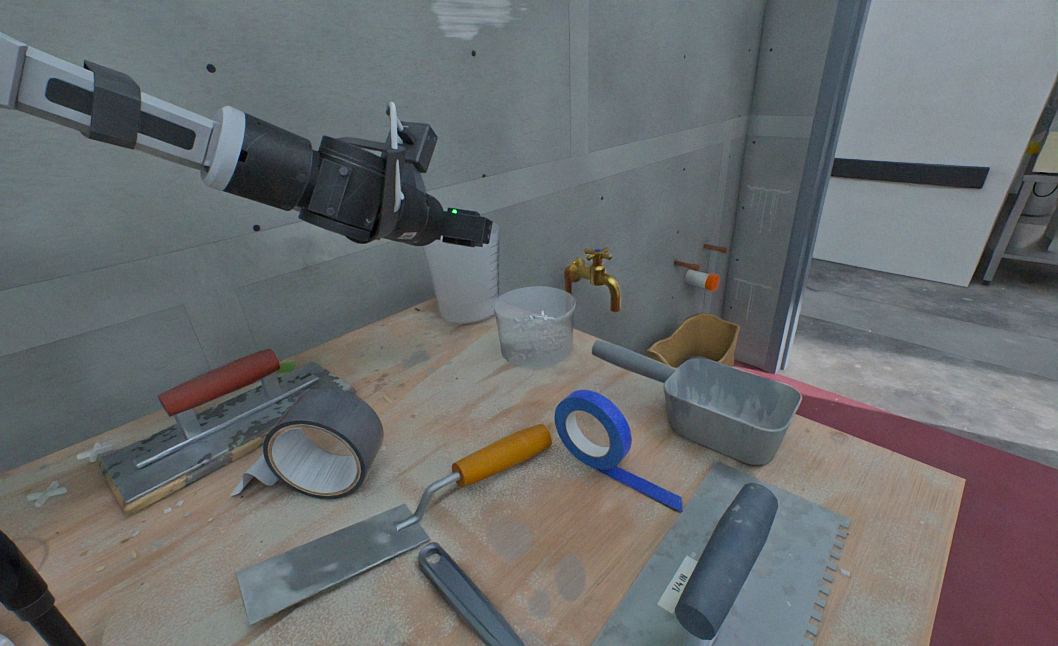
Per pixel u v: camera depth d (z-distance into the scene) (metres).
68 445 0.576
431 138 0.483
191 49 0.553
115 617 0.367
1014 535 1.272
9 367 0.522
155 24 0.527
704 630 0.281
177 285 0.606
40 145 0.492
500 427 0.539
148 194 0.562
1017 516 1.322
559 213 1.095
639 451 0.496
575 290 1.222
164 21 0.531
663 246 1.488
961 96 2.330
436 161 0.826
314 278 0.731
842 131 2.691
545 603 0.360
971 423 1.649
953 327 2.211
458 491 0.460
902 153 2.549
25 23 0.466
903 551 0.384
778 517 0.415
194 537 0.426
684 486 0.453
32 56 0.267
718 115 1.506
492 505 0.443
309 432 0.546
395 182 0.418
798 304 1.838
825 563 0.376
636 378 0.610
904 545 0.389
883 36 2.440
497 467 0.453
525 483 0.465
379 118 0.733
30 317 0.521
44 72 0.271
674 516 0.423
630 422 0.537
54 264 0.523
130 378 0.599
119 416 0.602
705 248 1.697
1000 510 1.340
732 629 0.336
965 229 2.488
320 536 0.421
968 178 2.391
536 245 1.069
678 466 0.475
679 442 0.505
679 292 1.662
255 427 0.532
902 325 2.248
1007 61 2.198
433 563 0.384
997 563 1.206
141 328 0.593
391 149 0.398
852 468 0.462
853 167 2.691
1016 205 2.390
